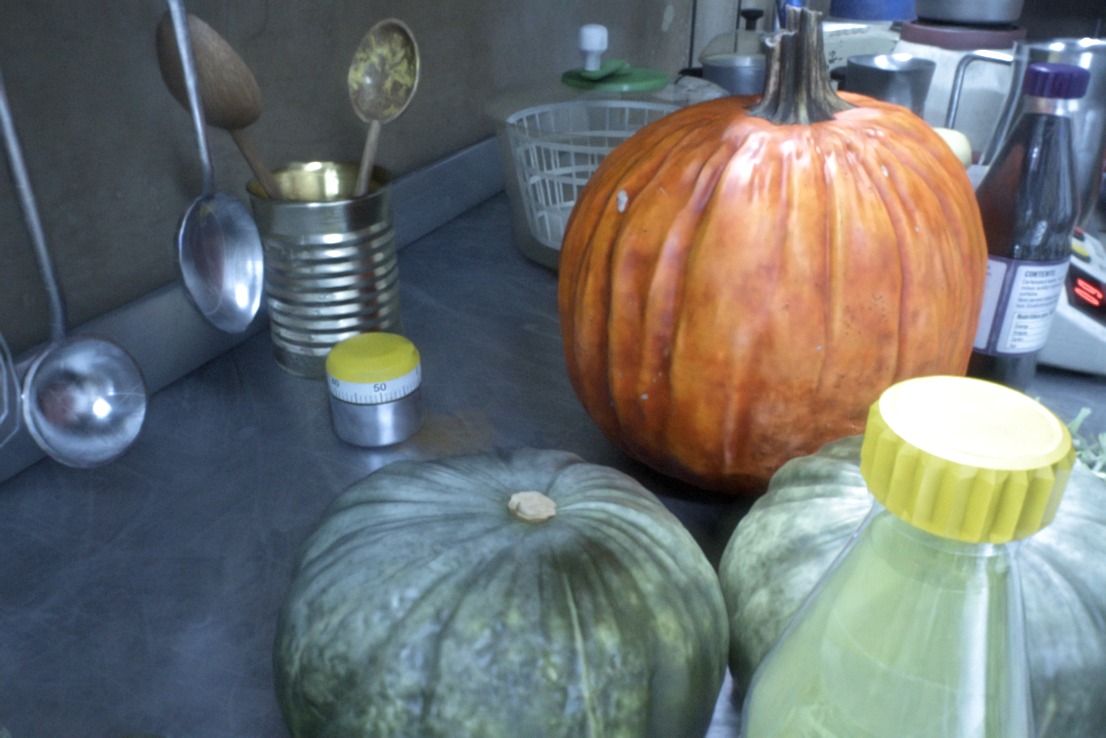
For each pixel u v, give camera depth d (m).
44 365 0.463
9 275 0.541
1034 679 0.284
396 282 0.684
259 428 0.604
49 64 0.537
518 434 0.598
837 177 0.429
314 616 0.296
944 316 0.448
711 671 0.319
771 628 0.326
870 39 1.983
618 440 0.513
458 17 0.959
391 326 0.679
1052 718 0.283
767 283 0.426
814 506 0.343
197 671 0.412
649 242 0.446
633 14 1.452
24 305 0.554
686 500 0.533
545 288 0.823
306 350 0.656
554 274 0.854
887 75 0.914
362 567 0.299
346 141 0.823
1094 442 0.507
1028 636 0.288
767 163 0.436
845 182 0.428
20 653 0.421
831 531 0.331
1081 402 0.638
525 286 0.828
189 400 0.637
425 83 0.926
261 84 0.707
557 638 0.281
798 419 0.445
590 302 0.479
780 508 0.355
